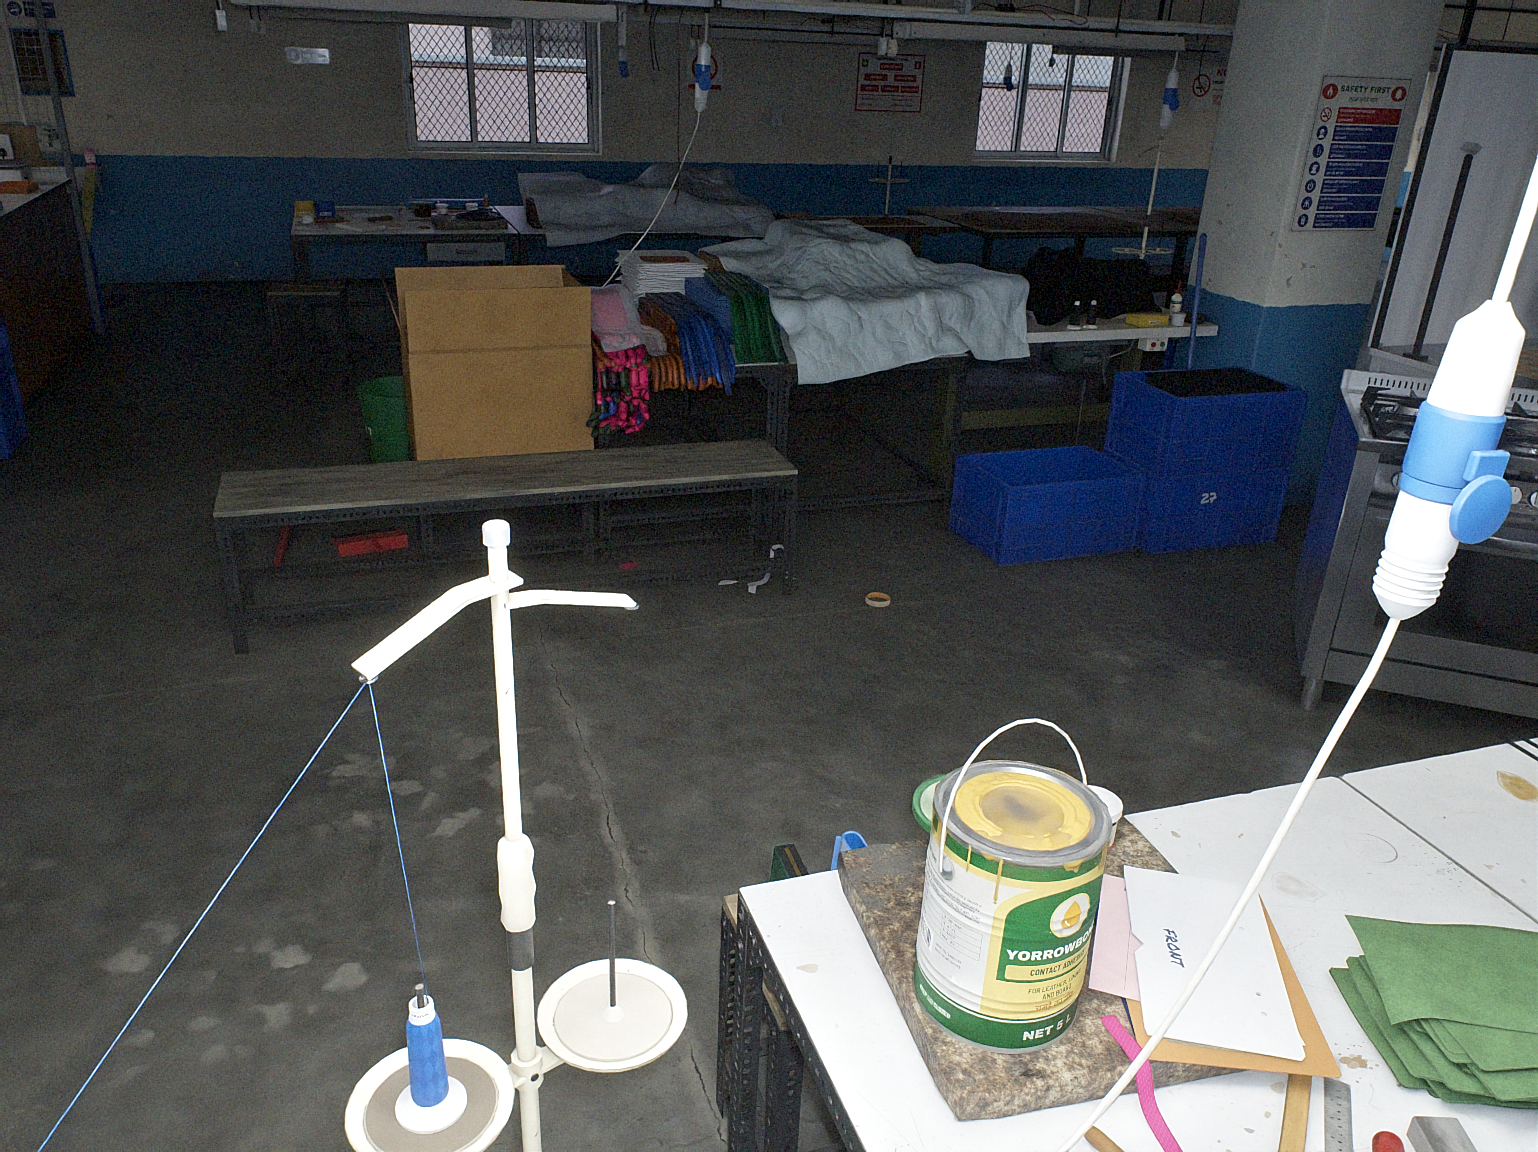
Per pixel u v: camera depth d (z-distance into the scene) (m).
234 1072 2.120
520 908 0.904
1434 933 1.338
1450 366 0.837
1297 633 3.621
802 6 4.424
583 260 9.708
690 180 7.364
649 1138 2.026
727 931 1.904
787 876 1.783
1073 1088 1.172
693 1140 2.025
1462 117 4.109
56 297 6.307
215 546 4.292
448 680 3.456
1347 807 1.690
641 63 9.246
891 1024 1.275
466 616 3.847
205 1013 2.245
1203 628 3.981
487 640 3.697
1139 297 4.942
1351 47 4.357
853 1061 1.226
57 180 6.664
